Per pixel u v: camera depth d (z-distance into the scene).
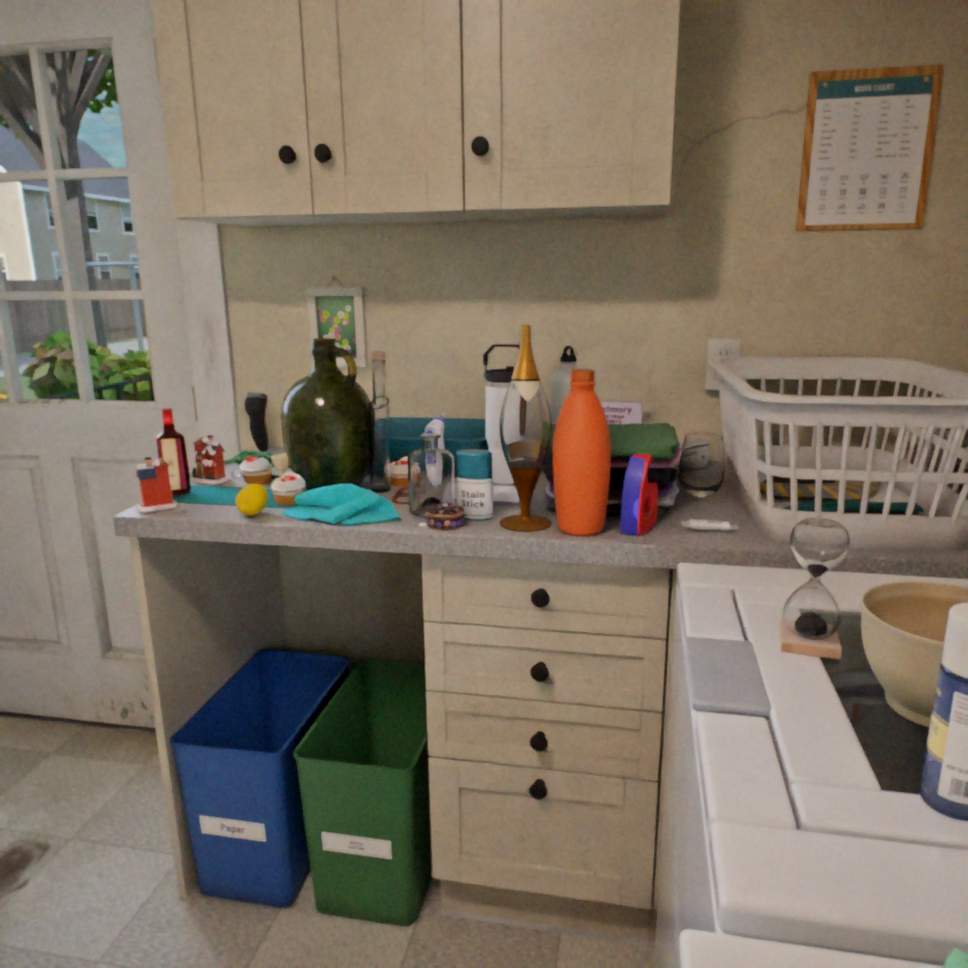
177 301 1.988
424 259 1.837
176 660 1.653
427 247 1.828
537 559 1.312
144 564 1.530
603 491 1.296
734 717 0.777
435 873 1.575
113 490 2.176
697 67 1.623
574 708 1.417
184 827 1.709
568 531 1.318
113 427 2.120
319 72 1.465
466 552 1.335
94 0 1.831
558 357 1.835
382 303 1.884
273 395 2.003
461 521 1.367
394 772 1.533
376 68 1.451
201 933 1.639
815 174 1.625
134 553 1.517
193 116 1.533
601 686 1.402
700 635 0.955
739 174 1.659
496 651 1.426
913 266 1.640
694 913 0.726
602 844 1.489
